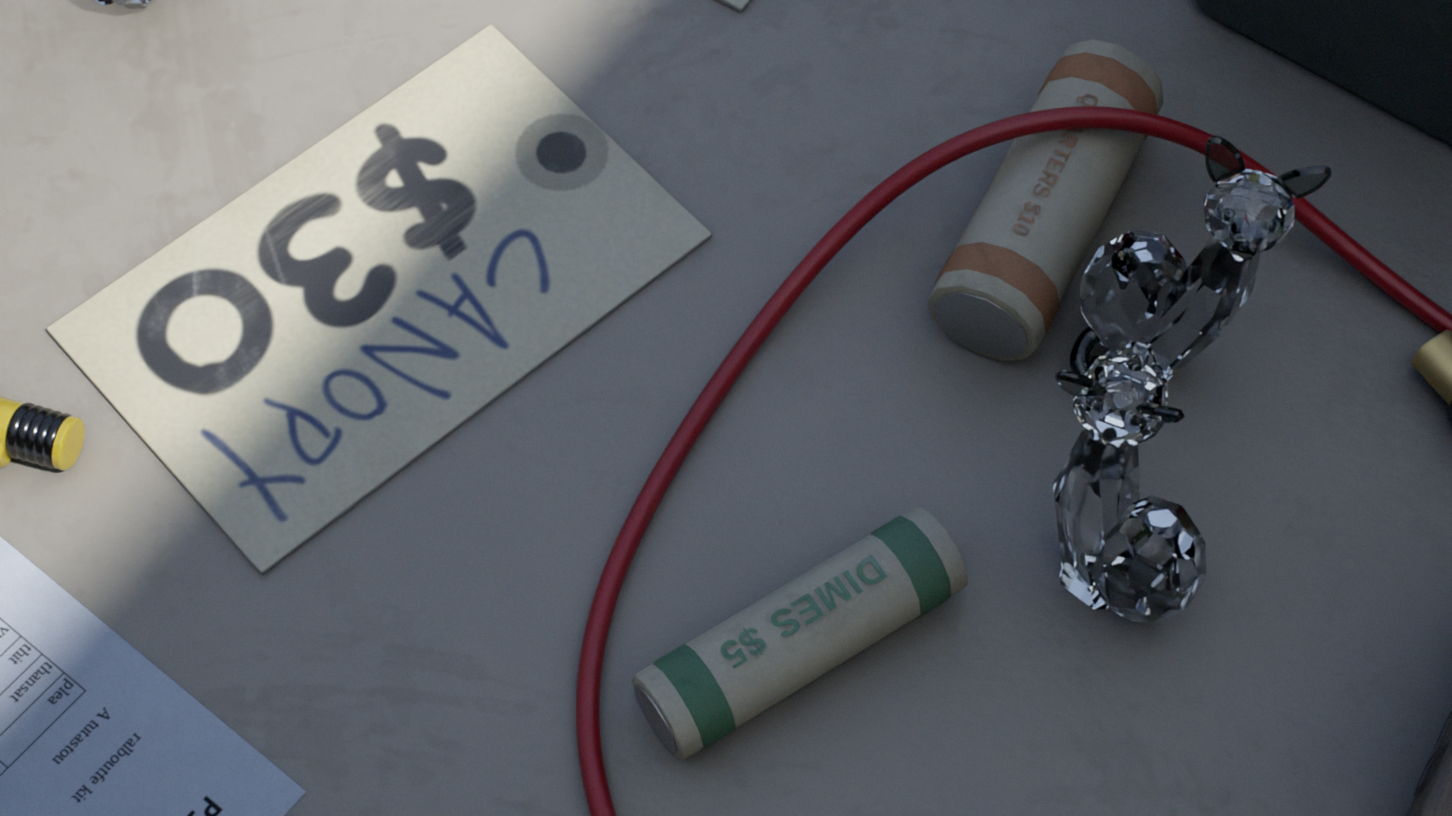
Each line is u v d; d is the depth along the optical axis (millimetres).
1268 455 475
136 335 482
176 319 484
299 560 460
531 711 446
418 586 458
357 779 439
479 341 483
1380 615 459
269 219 496
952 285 468
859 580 440
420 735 444
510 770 441
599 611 451
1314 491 472
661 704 428
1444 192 507
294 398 476
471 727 445
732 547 463
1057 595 460
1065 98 488
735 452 474
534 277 490
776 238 498
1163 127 480
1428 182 508
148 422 473
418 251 493
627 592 458
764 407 479
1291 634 457
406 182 501
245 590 457
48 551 460
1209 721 448
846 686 450
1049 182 476
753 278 493
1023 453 475
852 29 525
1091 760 444
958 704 449
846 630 438
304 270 490
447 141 506
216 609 455
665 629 455
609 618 452
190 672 449
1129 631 456
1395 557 465
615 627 455
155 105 511
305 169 502
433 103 511
